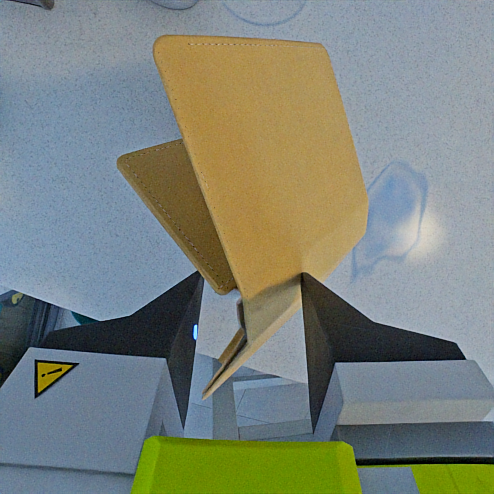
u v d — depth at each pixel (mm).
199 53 99
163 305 105
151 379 72
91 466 55
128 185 257
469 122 275
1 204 249
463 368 73
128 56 241
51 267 261
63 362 74
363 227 184
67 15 231
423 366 74
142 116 249
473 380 70
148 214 262
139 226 263
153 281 271
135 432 61
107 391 69
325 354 86
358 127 267
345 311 102
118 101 246
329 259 156
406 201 281
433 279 296
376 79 261
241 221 109
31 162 246
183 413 97
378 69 260
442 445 67
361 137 268
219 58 105
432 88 267
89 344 83
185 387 100
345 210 160
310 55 145
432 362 75
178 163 143
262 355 291
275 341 290
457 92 270
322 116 149
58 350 78
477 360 318
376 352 82
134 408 65
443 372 73
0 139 241
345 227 162
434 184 281
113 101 245
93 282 267
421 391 69
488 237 295
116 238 263
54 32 232
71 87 240
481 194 288
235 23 244
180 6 232
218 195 103
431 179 280
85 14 232
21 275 260
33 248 257
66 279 264
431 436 69
